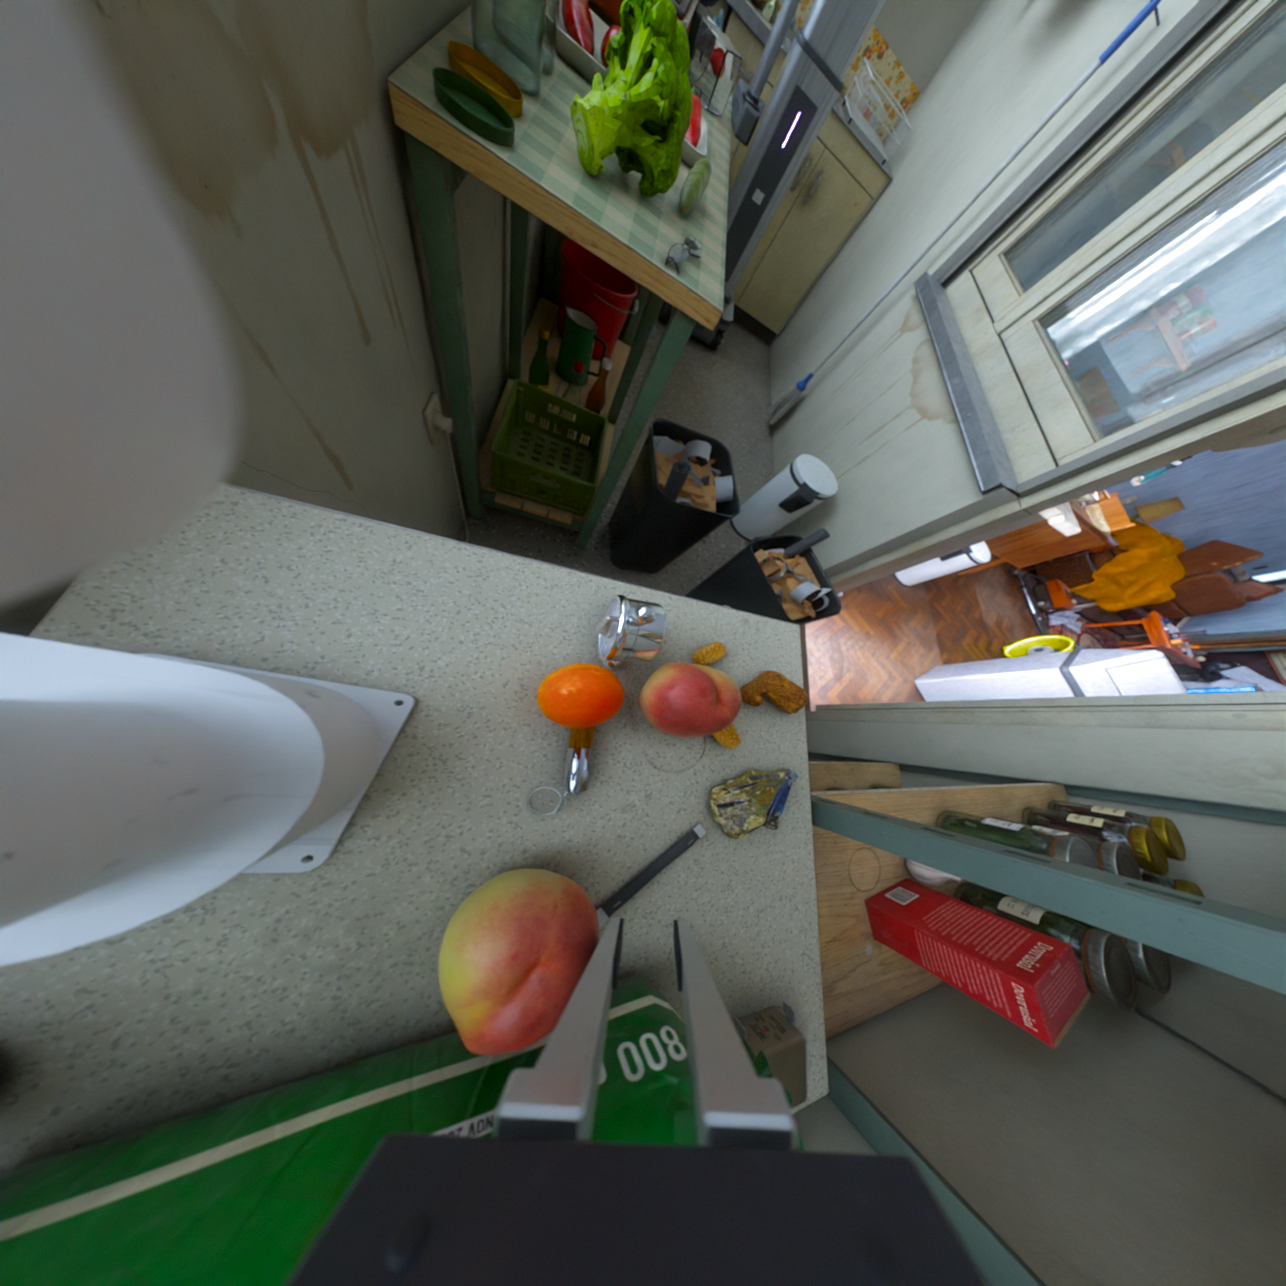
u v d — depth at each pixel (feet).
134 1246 0.320
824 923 1.162
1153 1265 0.643
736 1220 0.204
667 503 2.837
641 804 0.838
